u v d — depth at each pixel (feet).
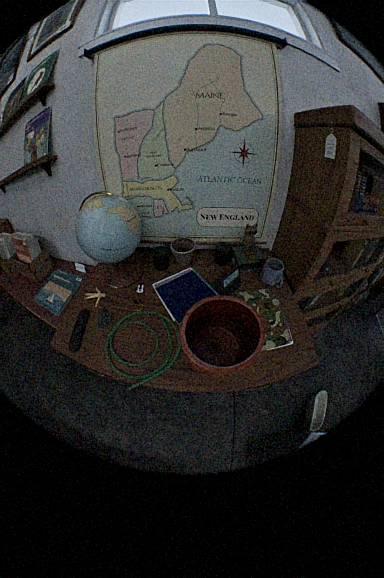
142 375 0.844
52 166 1.927
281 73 1.091
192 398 1.851
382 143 0.446
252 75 1.153
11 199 2.314
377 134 0.434
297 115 1.300
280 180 1.890
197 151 1.735
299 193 1.641
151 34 0.851
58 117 1.492
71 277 2.545
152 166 1.858
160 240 2.433
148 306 1.574
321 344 2.285
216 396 1.857
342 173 0.857
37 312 1.600
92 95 1.330
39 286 2.153
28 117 1.346
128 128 1.610
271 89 1.212
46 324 2.891
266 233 2.340
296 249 1.709
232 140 1.631
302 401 0.996
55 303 1.894
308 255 1.436
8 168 1.855
